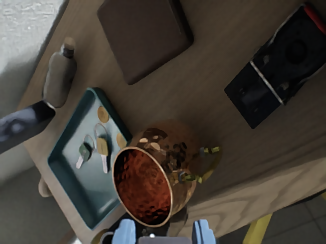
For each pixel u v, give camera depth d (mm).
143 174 402
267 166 352
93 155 513
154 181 407
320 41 276
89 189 548
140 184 394
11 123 474
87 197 559
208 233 226
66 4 473
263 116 329
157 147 320
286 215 1423
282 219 1440
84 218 555
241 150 363
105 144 480
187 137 348
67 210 615
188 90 378
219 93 356
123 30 381
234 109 352
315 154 318
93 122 488
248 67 322
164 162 313
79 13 436
